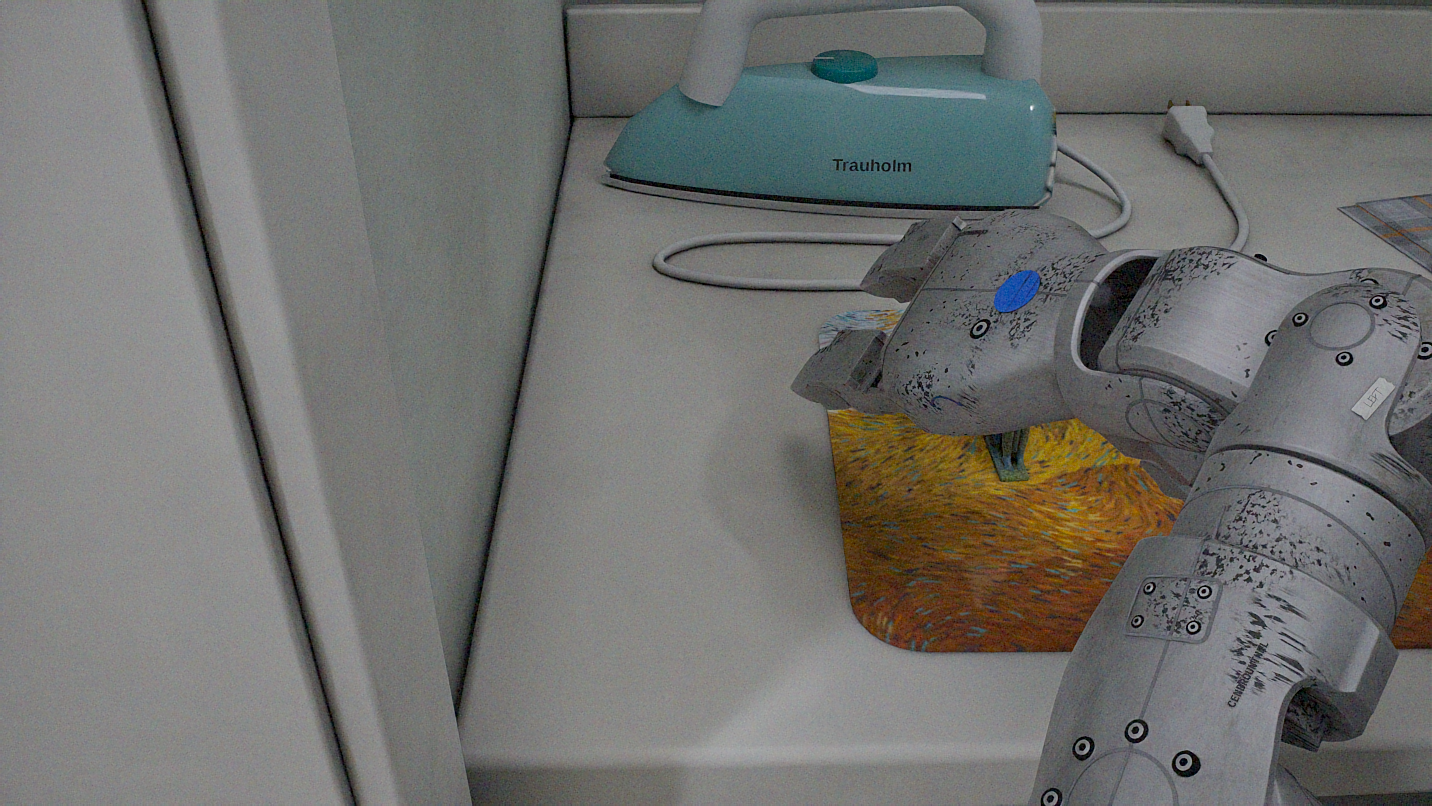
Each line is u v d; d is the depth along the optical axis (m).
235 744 0.299
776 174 0.769
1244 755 0.269
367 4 0.346
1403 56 0.885
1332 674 0.281
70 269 0.224
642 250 0.736
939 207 0.766
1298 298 0.338
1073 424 0.586
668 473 0.561
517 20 0.643
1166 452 0.429
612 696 0.453
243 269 0.230
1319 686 0.281
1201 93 0.899
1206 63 0.886
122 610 0.273
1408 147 0.864
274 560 0.266
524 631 0.480
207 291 0.230
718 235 0.739
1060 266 0.410
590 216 0.773
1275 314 0.339
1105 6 0.865
